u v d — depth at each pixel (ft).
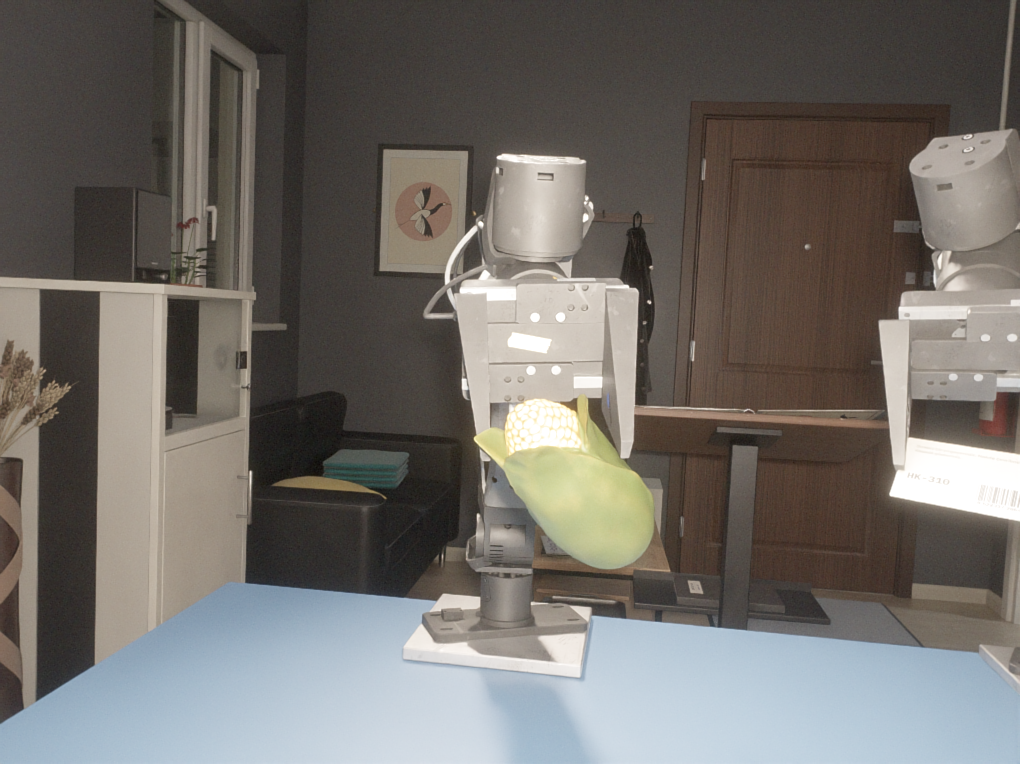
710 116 12.772
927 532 12.769
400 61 13.278
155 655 3.135
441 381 13.515
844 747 2.677
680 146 12.851
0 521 6.067
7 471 6.056
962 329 1.985
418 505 11.143
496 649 3.204
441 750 2.543
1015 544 11.908
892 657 3.443
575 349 1.738
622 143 12.950
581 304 1.698
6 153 7.085
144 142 9.081
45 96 7.518
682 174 12.873
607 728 2.728
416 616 3.657
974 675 3.300
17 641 6.236
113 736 2.542
